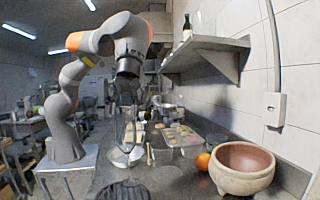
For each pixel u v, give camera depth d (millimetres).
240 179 288
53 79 5163
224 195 372
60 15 2058
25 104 1729
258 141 507
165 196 395
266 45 424
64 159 705
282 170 351
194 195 391
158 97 2839
